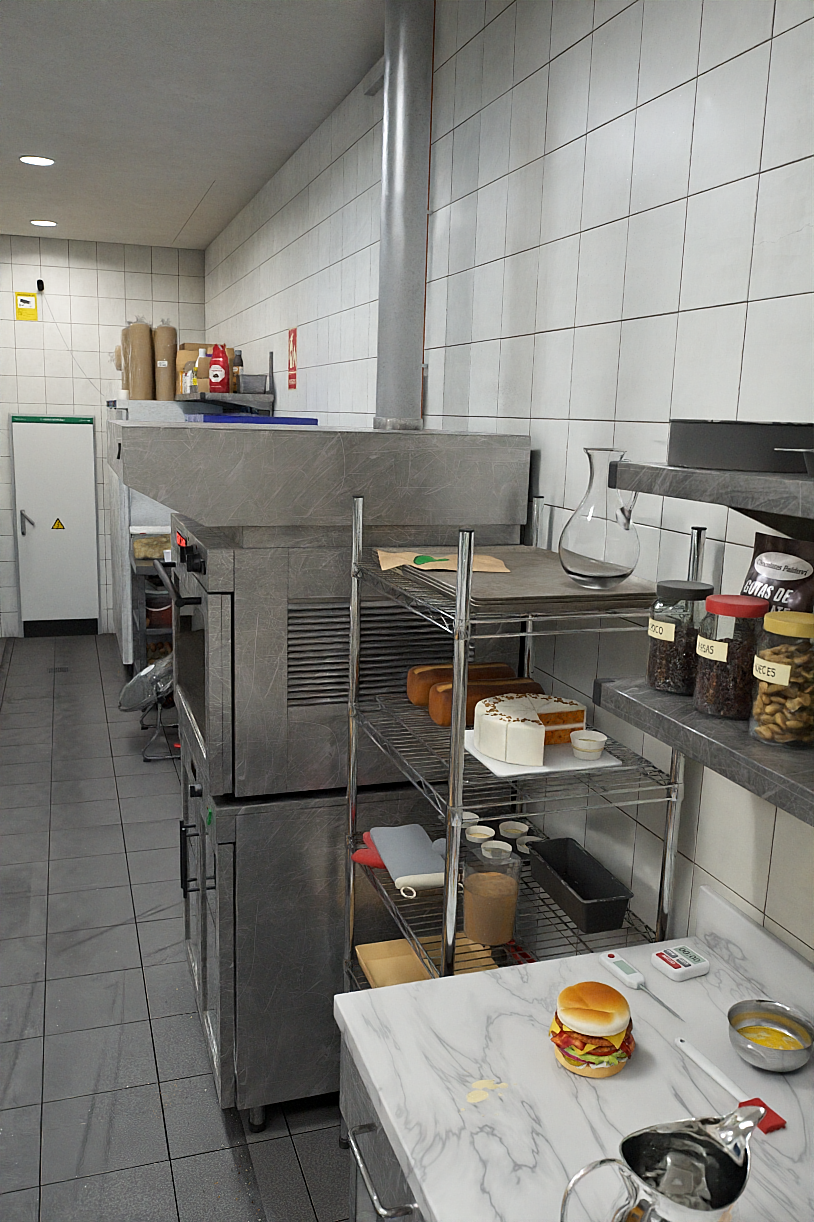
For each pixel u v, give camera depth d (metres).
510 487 2.348
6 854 4.030
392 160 2.463
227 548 2.177
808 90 1.488
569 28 2.165
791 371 1.547
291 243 4.807
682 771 1.798
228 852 2.307
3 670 6.799
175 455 2.088
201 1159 2.422
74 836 4.219
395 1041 1.484
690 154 1.772
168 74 3.634
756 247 1.613
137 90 3.828
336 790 2.412
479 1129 1.305
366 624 2.305
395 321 2.533
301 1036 2.466
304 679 2.286
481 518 2.341
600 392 2.099
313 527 2.225
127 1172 2.372
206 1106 2.608
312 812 2.353
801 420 1.529
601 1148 1.277
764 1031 1.504
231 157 4.810
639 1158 1.039
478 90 2.639
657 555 1.919
